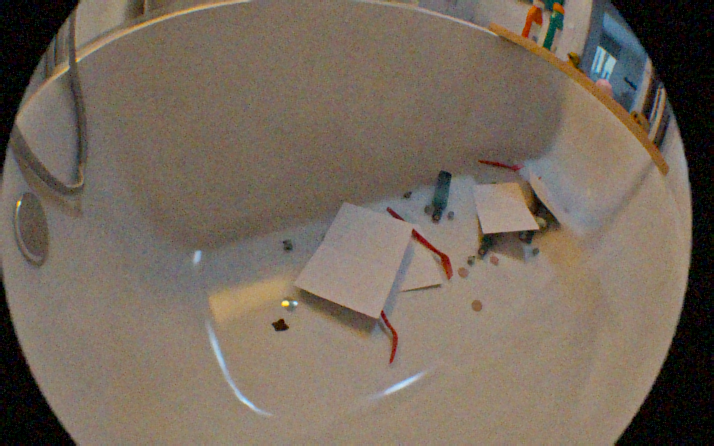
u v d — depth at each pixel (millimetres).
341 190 661
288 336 431
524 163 919
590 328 170
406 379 401
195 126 420
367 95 579
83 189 227
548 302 434
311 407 355
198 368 336
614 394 56
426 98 662
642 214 244
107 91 253
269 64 426
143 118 337
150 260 388
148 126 352
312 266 499
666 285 71
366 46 488
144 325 295
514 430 115
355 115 600
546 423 93
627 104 2219
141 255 370
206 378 334
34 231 119
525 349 298
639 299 107
